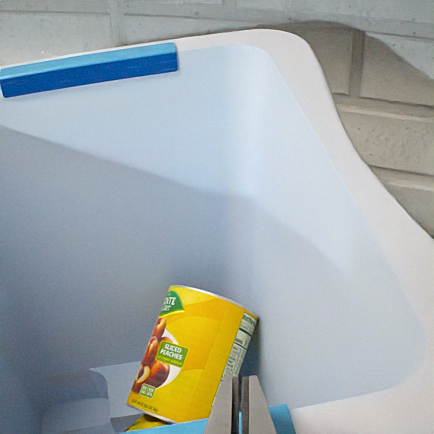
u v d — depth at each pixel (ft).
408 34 1.704
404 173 2.001
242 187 1.585
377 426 0.638
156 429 0.647
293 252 1.284
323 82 1.213
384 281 0.844
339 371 1.059
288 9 1.757
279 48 1.343
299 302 1.272
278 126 1.305
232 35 1.410
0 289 1.659
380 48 1.743
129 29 1.962
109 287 1.729
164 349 1.563
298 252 1.248
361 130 1.935
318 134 1.070
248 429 0.541
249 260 1.696
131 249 1.664
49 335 1.800
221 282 1.785
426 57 1.713
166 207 1.603
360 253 0.923
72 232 1.600
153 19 1.915
